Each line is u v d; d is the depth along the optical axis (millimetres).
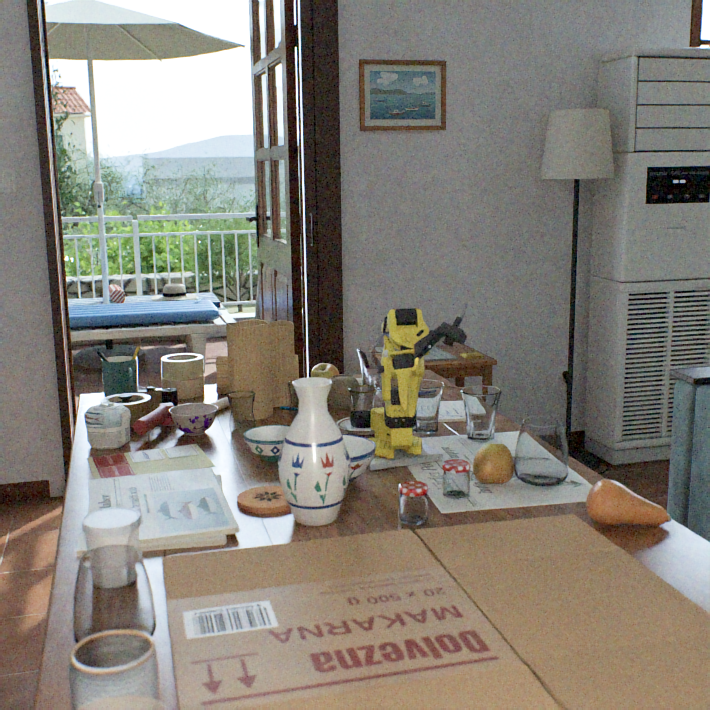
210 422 1846
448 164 3824
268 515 1415
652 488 3671
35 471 3631
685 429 2918
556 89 3882
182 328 5762
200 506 1413
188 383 2144
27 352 3537
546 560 1216
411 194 3808
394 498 1481
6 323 3497
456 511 1420
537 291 4039
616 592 1124
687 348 3922
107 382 2123
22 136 3386
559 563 1207
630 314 3853
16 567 3015
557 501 1457
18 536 3273
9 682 2333
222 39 5834
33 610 2716
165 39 6347
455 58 3746
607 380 3944
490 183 3887
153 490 1487
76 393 5390
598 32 3882
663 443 3979
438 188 3833
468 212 3887
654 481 3752
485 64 3783
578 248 4050
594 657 972
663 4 3933
